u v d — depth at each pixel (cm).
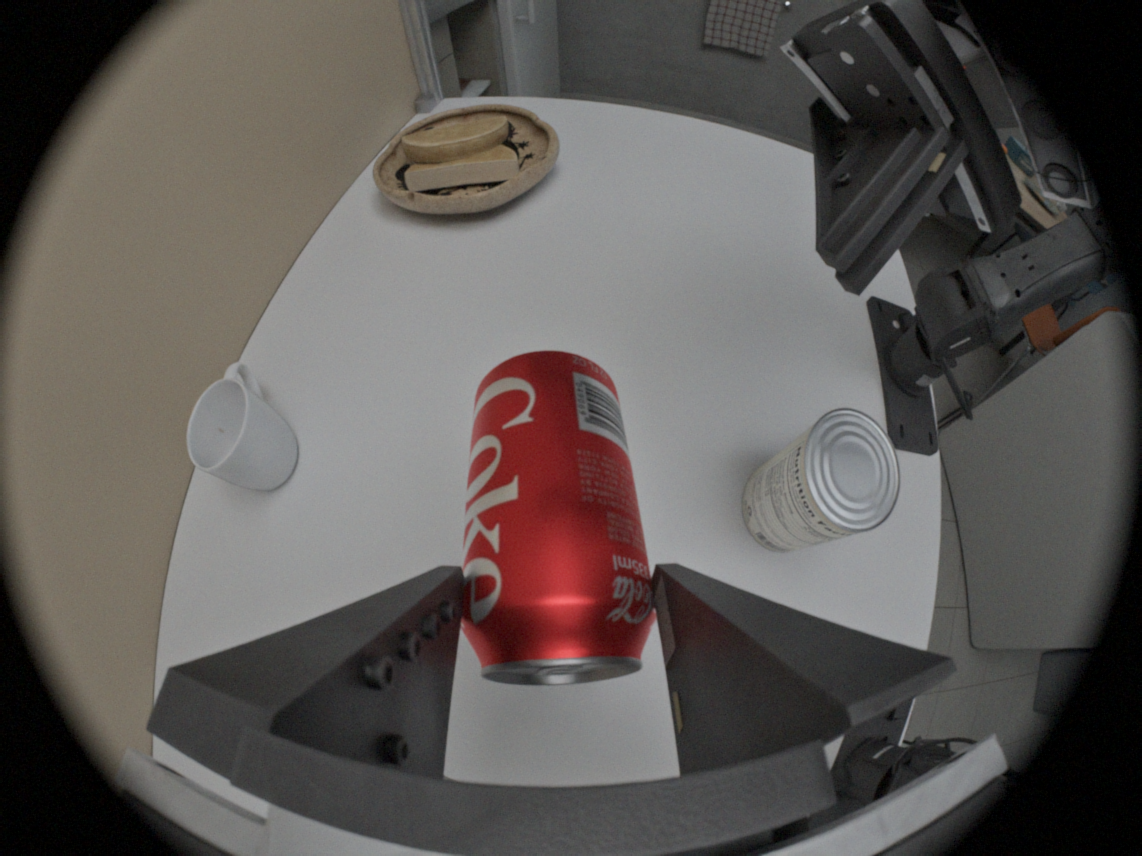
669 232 44.1
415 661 6.7
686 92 163.3
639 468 34.3
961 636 83.4
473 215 46.1
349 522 33.2
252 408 27.7
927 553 29.5
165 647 27.1
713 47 133.7
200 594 30.0
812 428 23.1
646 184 47.6
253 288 39.7
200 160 24.8
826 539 23.9
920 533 30.4
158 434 29.4
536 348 38.8
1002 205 7.8
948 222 155.7
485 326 39.9
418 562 31.9
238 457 26.5
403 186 46.8
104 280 18.9
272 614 29.8
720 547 31.6
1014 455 71.7
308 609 30.2
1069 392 48.8
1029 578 60.2
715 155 50.6
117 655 20.6
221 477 27.0
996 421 79.4
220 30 17.6
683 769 7.4
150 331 26.1
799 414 35.6
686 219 45.0
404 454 35.4
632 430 35.6
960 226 152.3
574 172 48.7
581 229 44.5
